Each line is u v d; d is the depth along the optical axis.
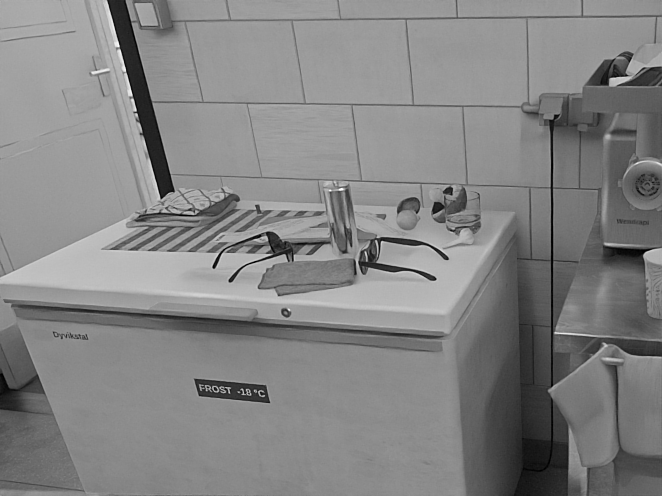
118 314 1.503
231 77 1.903
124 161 3.285
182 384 1.555
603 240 1.547
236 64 1.884
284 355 1.461
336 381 1.466
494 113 1.809
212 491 1.698
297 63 1.851
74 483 2.291
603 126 1.771
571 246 1.937
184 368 1.532
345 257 1.572
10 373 2.764
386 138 1.897
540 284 2.009
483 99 1.799
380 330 1.373
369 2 1.743
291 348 1.449
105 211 3.181
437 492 1.555
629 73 1.450
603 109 1.293
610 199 1.498
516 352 1.982
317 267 1.474
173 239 1.705
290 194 2.032
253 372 1.499
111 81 3.175
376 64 1.811
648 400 1.200
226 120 1.964
